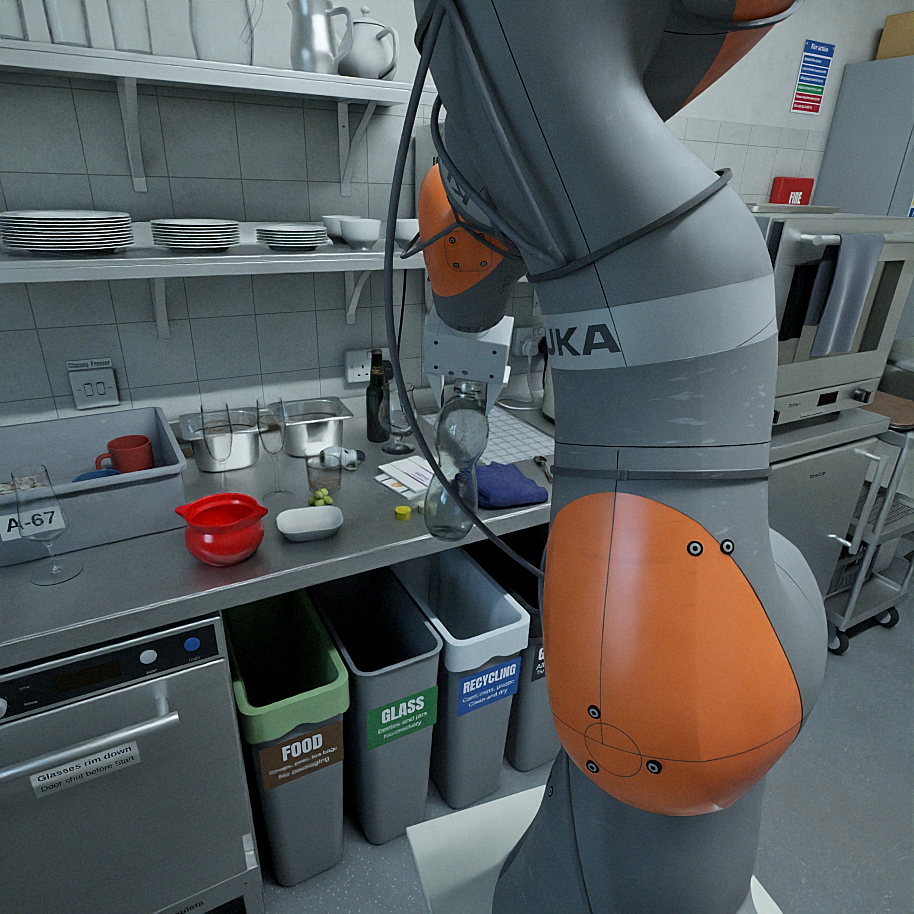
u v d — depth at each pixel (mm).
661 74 344
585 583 355
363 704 1319
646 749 335
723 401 333
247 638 1620
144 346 1415
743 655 330
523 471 1441
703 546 328
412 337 1732
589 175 310
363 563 1122
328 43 1162
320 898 1422
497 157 330
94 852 1082
